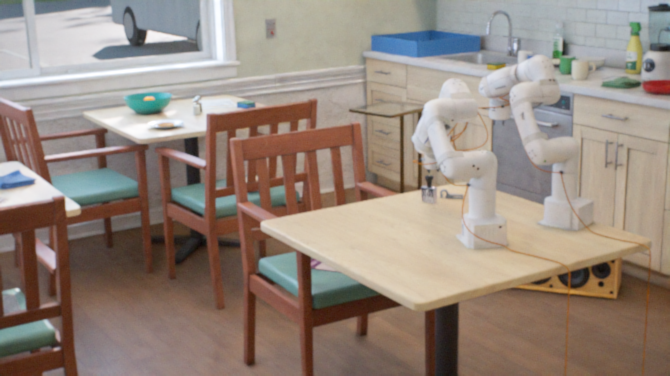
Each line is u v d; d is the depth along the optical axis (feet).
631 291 14.893
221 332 13.743
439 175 19.173
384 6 20.816
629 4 16.889
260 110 14.187
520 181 17.139
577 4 17.925
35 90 17.202
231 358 12.896
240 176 12.035
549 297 14.734
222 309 14.581
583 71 16.025
